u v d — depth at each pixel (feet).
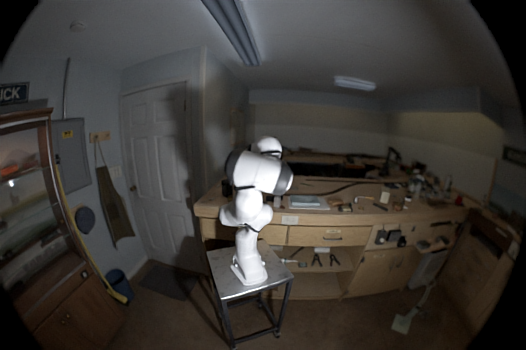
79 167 3.058
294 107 12.523
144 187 5.181
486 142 2.603
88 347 1.323
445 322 1.755
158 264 5.953
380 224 3.479
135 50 3.180
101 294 2.521
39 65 1.273
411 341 1.961
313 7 2.027
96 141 3.759
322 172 11.875
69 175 2.738
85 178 3.272
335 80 6.272
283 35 3.272
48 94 1.860
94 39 1.935
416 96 5.337
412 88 4.873
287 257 4.726
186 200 5.007
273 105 12.717
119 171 4.852
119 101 4.435
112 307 2.712
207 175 4.861
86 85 3.009
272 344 3.188
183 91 4.150
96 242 3.698
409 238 3.444
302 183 5.613
